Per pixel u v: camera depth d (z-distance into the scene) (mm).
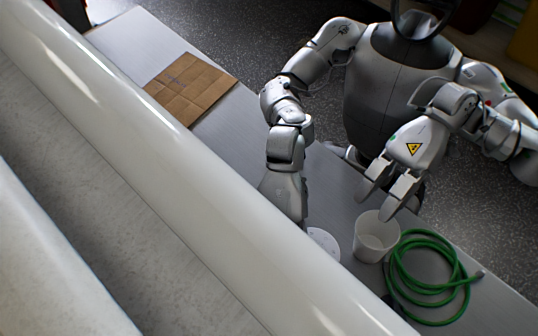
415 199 1141
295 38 2514
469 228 1856
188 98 1077
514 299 801
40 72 718
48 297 430
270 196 691
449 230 1853
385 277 819
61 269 456
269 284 506
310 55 849
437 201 1928
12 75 840
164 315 593
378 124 941
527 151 698
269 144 677
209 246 548
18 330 422
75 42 731
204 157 602
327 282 498
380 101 881
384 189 1162
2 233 468
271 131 682
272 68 2389
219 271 548
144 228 660
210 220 549
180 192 573
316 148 993
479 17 2160
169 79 1113
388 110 886
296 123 702
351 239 872
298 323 487
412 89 834
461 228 1857
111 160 646
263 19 2609
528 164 696
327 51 858
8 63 857
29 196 533
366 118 947
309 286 495
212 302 598
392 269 829
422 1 714
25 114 788
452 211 1900
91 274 480
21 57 745
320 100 2258
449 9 699
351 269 839
